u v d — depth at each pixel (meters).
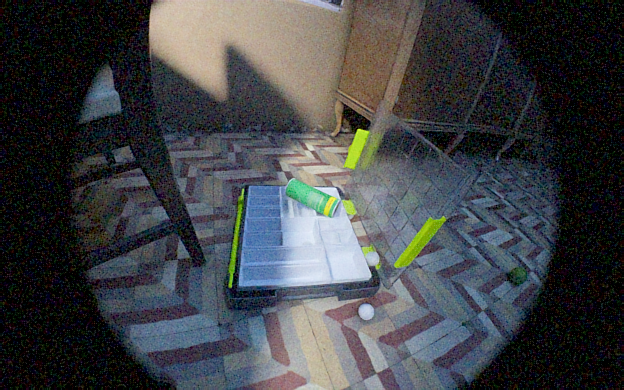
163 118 1.075
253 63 1.078
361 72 1.061
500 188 1.253
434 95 0.962
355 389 0.389
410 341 0.482
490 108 1.227
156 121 0.312
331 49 1.167
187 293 0.491
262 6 0.931
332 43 1.148
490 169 1.482
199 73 1.015
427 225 0.399
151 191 0.743
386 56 0.885
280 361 0.414
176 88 1.015
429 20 0.736
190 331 0.425
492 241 0.828
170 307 0.455
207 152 1.019
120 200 0.679
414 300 0.574
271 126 1.327
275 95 1.221
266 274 0.541
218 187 0.826
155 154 0.336
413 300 0.574
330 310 0.521
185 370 0.363
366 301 0.554
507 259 0.754
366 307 0.503
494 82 1.103
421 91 0.926
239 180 0.883
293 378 0.392
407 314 0.538
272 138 1.257
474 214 0.966
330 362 0.427
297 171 1.011
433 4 0.699
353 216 0.819
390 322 0.516
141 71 0.262
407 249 0.442
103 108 0.246
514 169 1.609
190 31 0.889
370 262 0.581
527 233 0.914
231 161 0.989
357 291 0.523
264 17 0.964
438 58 0.848
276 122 1.322
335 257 0.639
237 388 0.360
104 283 0.451
